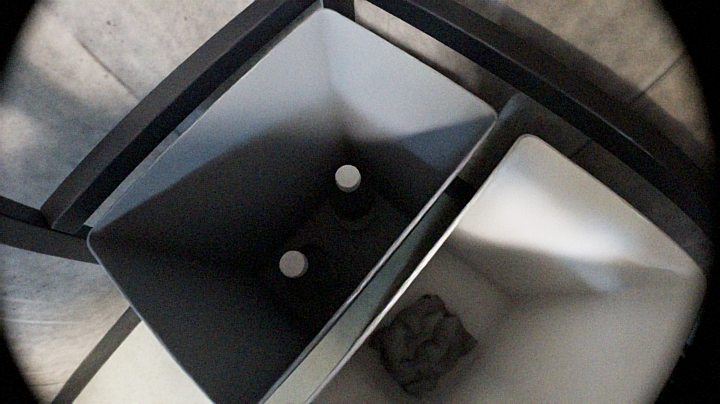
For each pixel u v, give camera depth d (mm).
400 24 356
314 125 408
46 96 232
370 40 279
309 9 417
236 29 257
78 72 243
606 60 223
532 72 226
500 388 370
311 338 490
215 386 209
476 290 539
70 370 476
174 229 319
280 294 560
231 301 373
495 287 537
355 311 546
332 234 586
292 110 352
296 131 384
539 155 243
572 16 217
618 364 233
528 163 259
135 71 286
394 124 365
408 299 543
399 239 218
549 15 229
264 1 265
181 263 353
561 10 219
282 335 405
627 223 224
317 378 518
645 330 230
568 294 376
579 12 210
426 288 546
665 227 294
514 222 345
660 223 296
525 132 351
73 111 260
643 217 208
